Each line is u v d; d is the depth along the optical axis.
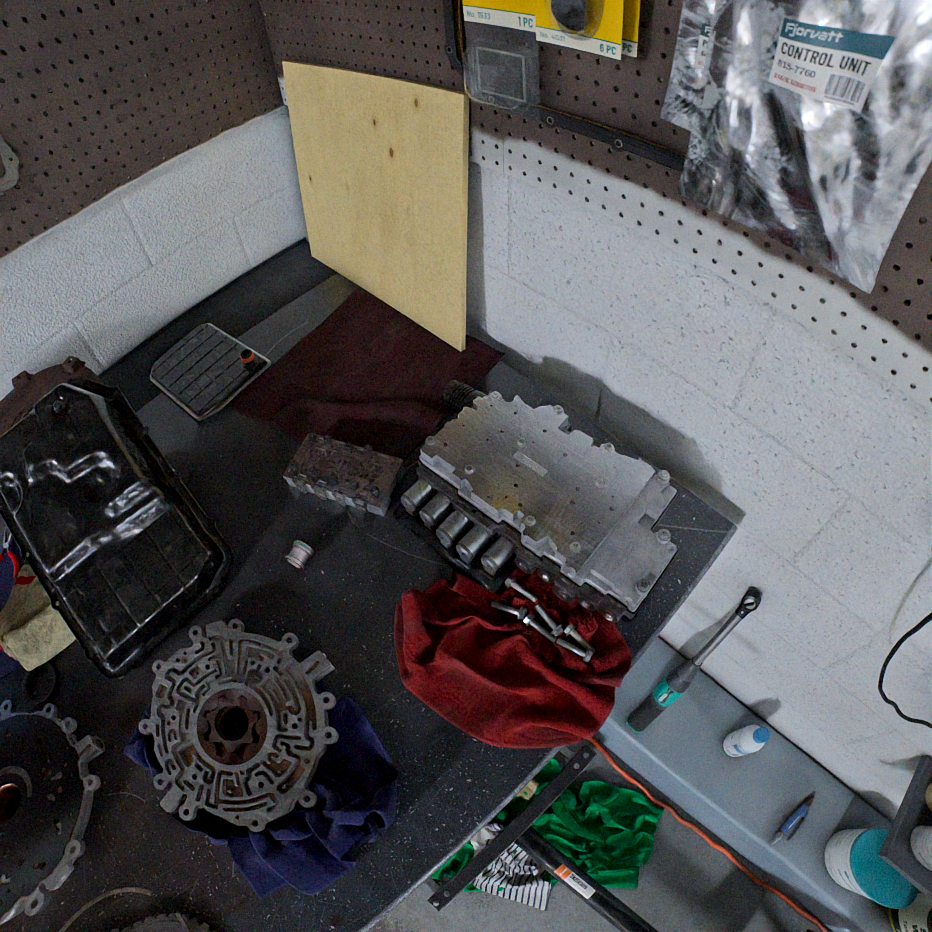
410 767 0.613
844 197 0.342
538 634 0.701
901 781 0.869
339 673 0.680
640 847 1.204
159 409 0.948
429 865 0.545
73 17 0.613
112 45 0.660
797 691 0.981
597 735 1.353
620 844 1.196
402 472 0.832
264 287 1.135
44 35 0.604
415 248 0.896
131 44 0.689
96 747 0.586
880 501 0.586
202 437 0.904
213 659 0.658
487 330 1.017
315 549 0.781
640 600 0.640
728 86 0.347
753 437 0.701
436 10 0.563
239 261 1.132
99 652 0.638
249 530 0.801
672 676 1.035
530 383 0.938
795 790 1.047
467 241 0.884
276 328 1.049
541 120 0.564
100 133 0.722
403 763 0.616
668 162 0.490
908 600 0.628
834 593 0.745
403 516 0.788
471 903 1.159
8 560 0.773
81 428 0.675
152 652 0.692
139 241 0.918
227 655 0.656
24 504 0.639
